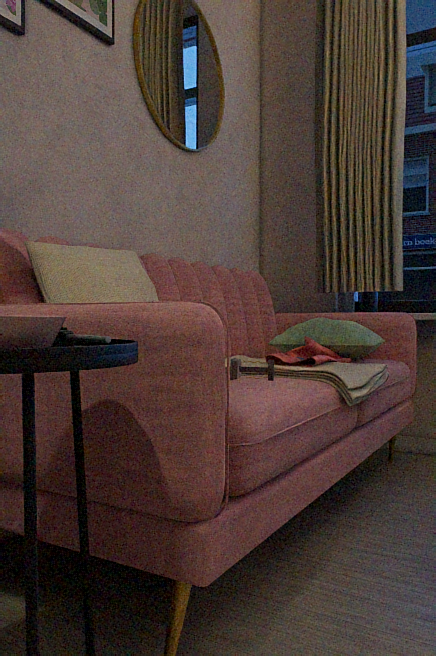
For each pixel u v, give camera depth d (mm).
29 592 617
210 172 2412
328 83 2426
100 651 987
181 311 870
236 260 2627
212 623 1078
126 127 1920
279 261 2795
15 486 1078
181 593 918
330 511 1709
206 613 1115
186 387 849
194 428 849
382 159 2320
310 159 2706
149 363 878
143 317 896
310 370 1422
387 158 2293
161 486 870
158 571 902
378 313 2304
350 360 1916
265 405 1064
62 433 976
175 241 2185
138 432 891
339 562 1350
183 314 863
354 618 1098
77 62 1714
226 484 962
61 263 1244
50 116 1622
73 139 1702
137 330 893
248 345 2162
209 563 866
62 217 1666
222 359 871
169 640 916
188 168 2261
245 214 2703
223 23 2497
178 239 2203
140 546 919
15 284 1259
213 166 2433
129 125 1934
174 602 920
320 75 2501
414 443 2465
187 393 849
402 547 1440
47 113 1612
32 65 1563
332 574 1287
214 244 2448
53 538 1021
